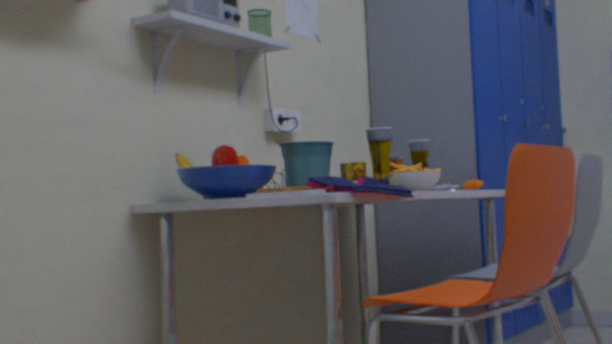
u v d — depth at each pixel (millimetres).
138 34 2237
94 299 2040
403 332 3251
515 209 1726
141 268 2184
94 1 2110
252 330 2582
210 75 2489
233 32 2358
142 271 2186
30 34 1933
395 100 3296
